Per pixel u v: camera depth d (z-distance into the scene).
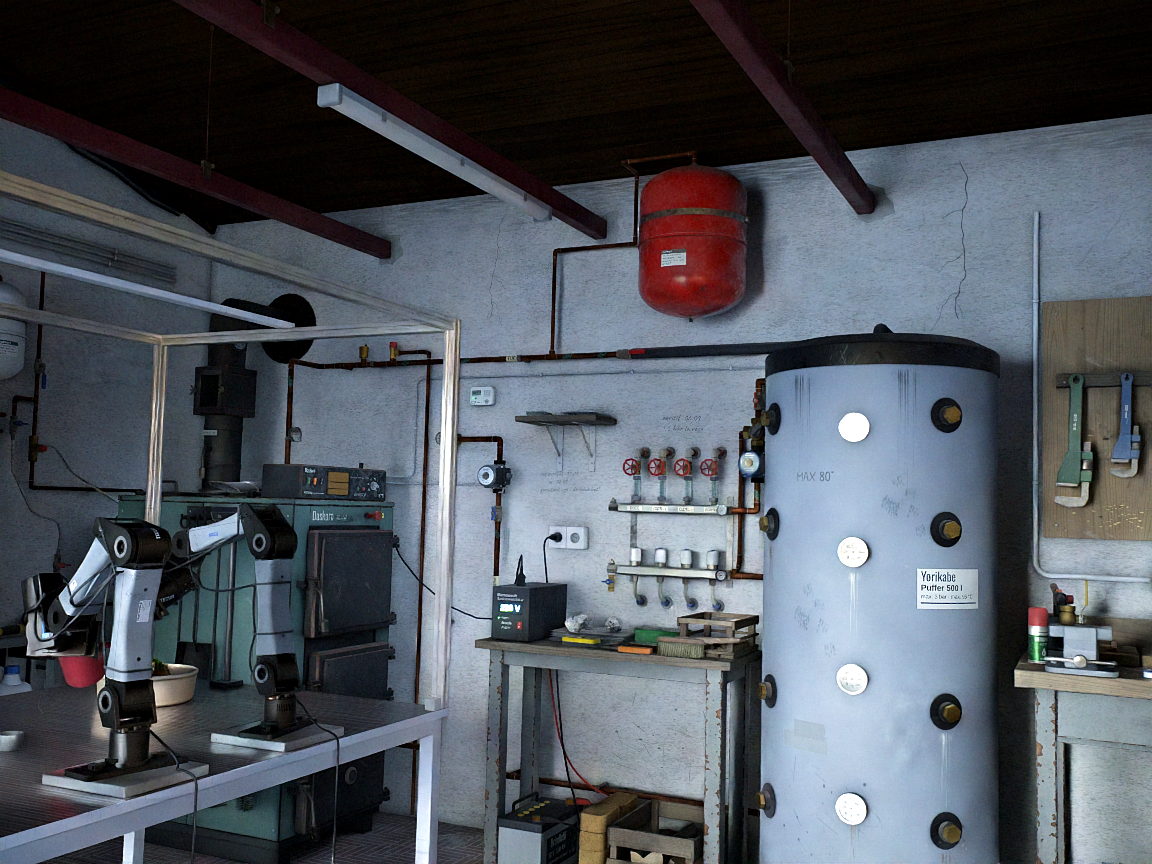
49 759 2.015
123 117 4.421
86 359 4.529
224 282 5.123
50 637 1.889
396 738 2.442
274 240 5.009
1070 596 3.155
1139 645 3.370
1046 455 3.520
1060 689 2.839
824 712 3.092
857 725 3.041
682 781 3.991
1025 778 3.502
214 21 2.447
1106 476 3.442
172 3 3.706
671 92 3.731
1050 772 2.881
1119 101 3.446
